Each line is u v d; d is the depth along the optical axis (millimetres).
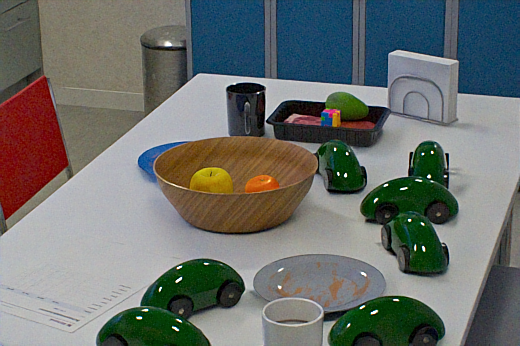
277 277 2038
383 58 4330
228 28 4457
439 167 2373
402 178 2257
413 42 4282
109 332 1817
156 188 2425
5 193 2681
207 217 2199
